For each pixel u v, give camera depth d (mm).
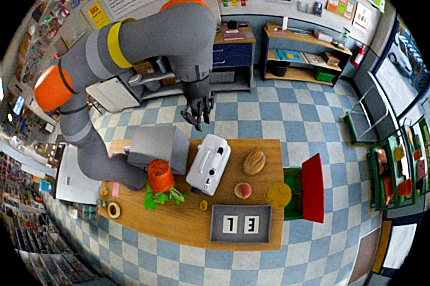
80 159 416
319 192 376
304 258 939
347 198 1078
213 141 576
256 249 550
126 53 188
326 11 802
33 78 1261
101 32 155
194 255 1183
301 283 778
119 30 157
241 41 1148
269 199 413
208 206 687
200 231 637
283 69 1698
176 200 678
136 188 782
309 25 1126
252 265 1043
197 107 372
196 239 621
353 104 1531
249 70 1711
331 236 954
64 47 797
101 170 477
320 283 677
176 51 203
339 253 802
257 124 1684
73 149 1200
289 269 923
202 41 200
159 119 1975
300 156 1430
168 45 188
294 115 1647
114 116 2240
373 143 1204
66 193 1021
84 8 699
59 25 612
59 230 1377
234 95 1921
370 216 828
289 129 1585
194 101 352
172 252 1219
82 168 420
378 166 918
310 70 1849
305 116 1613
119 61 201
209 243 603
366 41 795
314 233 1041
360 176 1118
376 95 1056
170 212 700
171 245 1258
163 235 648
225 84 1927
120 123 2123
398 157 543
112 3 859
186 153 791
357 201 1009
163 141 632
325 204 1143
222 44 1214
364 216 877
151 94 2128
